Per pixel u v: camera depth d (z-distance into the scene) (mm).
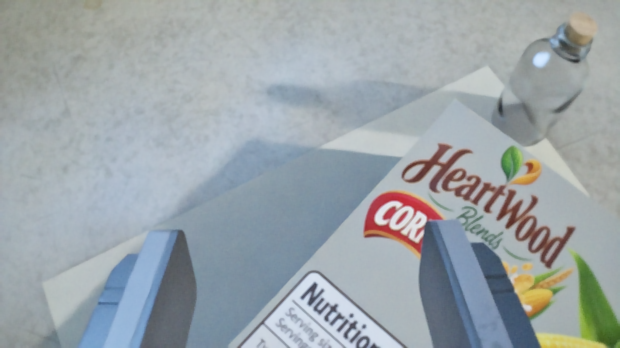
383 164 302
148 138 319
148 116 326
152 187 304
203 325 266
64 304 273
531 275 199
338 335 194
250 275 277
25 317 271
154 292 85
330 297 200
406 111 318
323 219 289
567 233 206
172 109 327
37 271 283
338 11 357
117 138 320
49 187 307
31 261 286
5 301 275
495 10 353
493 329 74
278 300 201
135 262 98
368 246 209
